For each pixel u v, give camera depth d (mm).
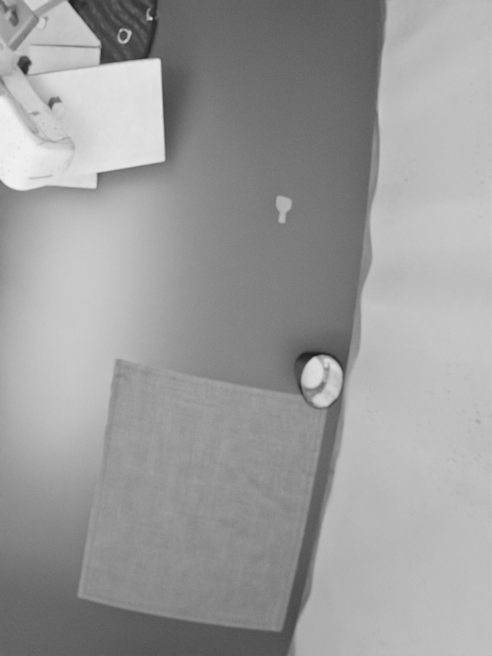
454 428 416
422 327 527
